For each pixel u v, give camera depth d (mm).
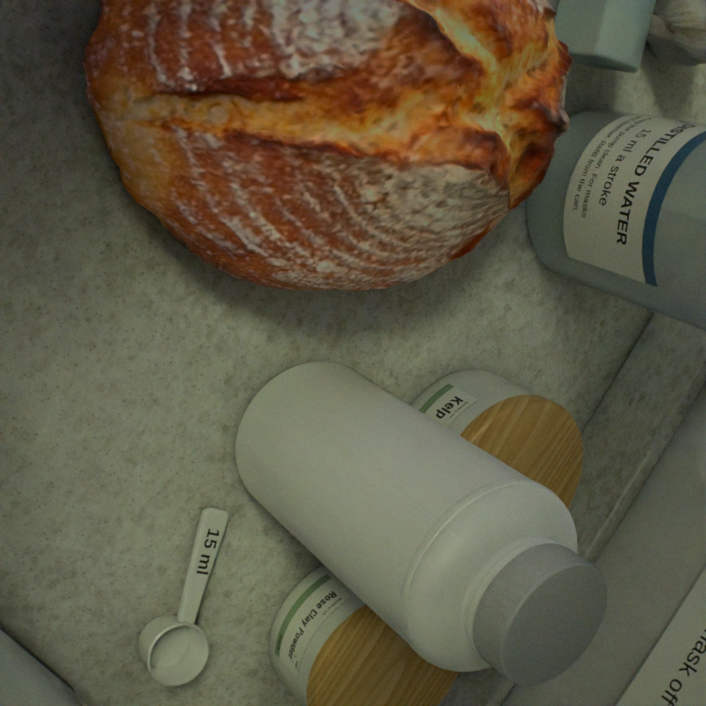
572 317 634
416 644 393
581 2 521
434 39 379
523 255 594
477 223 451
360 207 407
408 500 404
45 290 443
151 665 532
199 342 495
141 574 519
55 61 412
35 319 445
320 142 384
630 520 632
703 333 639
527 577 367
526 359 623
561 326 631
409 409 476
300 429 475
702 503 600
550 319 624
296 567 575
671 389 637
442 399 568
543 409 555
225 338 503
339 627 536
